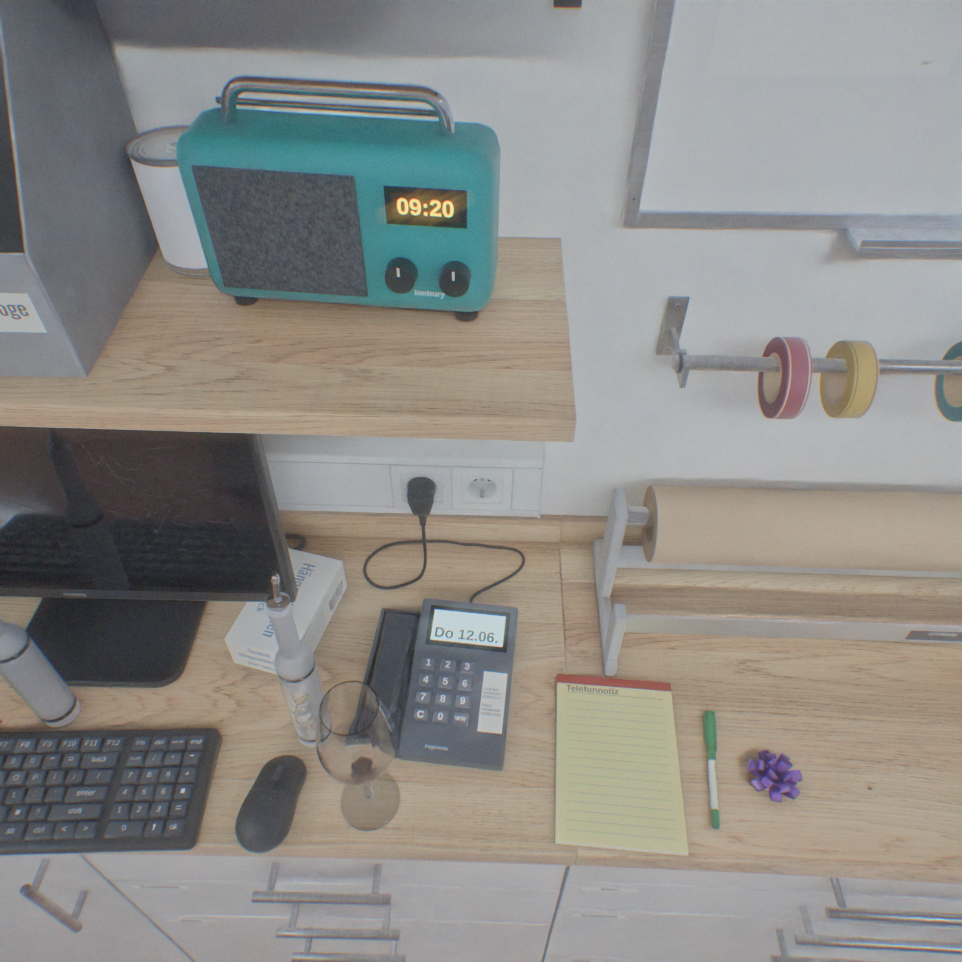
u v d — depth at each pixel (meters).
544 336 0.690
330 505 1.038
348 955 1.142
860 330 0.897
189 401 0.621
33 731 0.933
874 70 0.686
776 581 1.124
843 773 0.928
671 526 0.939
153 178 0.681
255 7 0.673
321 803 0.894
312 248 0.649
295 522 1.151
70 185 0.617
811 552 0.946
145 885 1.032
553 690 0.997
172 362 0.656
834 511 0.943
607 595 1.065
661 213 0.780
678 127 0.723
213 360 0.659
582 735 0.947
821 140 0.729
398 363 0.660
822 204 0.774
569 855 0.859
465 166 0.592
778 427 1.009
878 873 0.863
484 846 0.864
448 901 1.062
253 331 0.689
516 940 1.199
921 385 0.953
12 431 0.775
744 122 0.719
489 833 0.873
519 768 0.925
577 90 0.713
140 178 0.690
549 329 0.698
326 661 1.023
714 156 0.741
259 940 1.232
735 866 0.865
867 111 0.710
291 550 1.076
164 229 0.718
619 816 0.880
